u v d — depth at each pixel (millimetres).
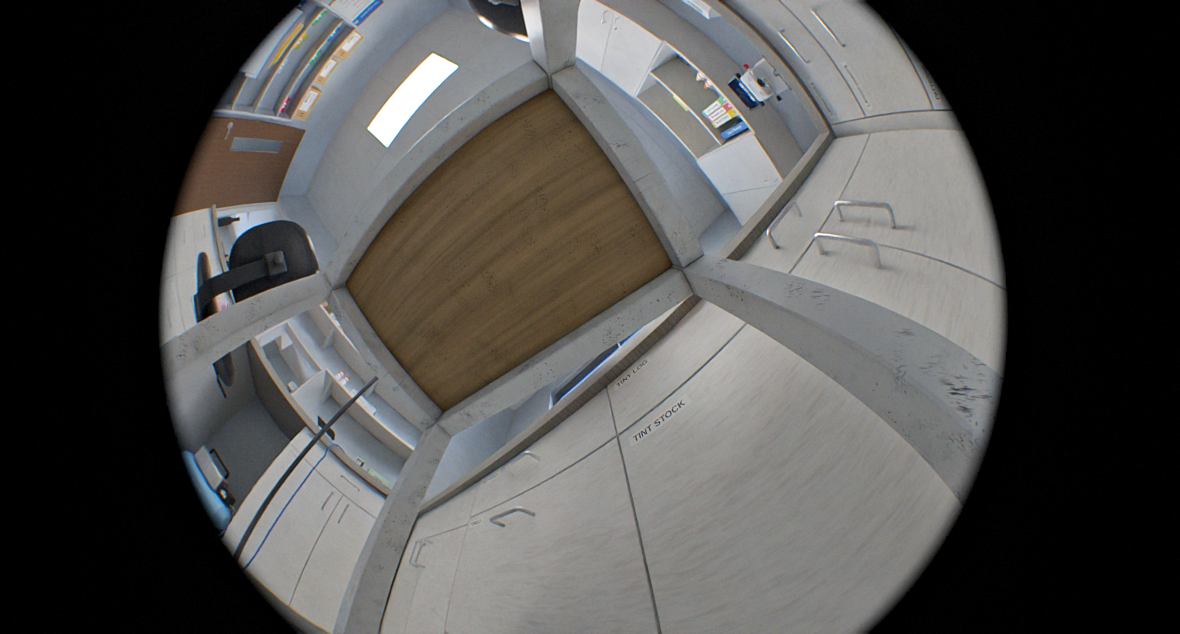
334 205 1710
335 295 213
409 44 1056
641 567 145
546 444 451
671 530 161
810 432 128
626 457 282
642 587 124
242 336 66
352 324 228
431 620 152
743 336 268
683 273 231
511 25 280
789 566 61
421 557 394
